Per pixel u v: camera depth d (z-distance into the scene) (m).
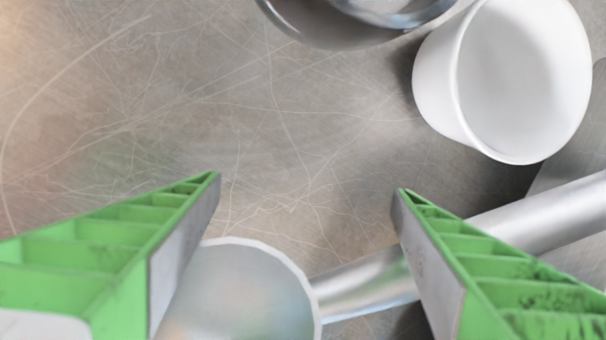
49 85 0.204
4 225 0.204
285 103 0.242
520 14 0.240
